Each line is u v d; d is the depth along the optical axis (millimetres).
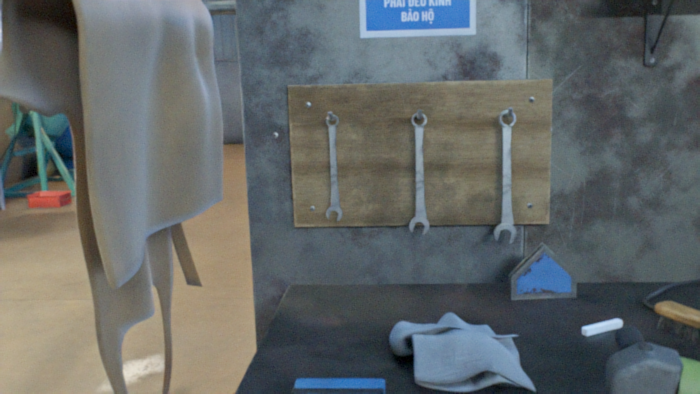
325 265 1374
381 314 1168
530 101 1271
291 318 1162
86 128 756
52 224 5452
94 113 770
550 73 1280
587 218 1328
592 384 908
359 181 1319
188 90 1079
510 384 895
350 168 1315
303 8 1282
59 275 4162
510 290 1229
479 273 1360
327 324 1132
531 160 1293
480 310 1174
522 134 1285
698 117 1280
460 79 1291
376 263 1368
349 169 1316
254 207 1360
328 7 1280
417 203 1283
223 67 9779
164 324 1246
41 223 5495
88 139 760
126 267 815
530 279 1211
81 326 3360
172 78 1050
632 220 1323
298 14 1285
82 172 902
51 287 3947
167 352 1258
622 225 1326
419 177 1276
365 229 1356
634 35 1259
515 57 1278
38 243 4900
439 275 1365
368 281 1376
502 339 1011
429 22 1274
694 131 1286
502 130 1257
